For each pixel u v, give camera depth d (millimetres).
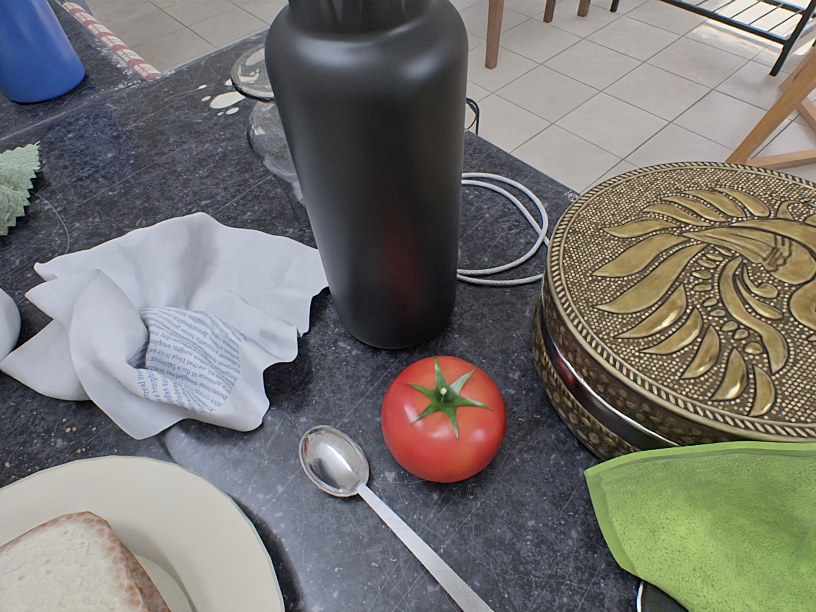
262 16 2474
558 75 2017
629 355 186
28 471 252
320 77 152
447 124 175
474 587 212
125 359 230
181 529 217
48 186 389
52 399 276
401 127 163
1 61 427
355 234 203
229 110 439
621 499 201
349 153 169
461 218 345
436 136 174
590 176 1642
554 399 236
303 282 317
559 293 209
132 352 237
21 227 362
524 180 365
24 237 356
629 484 195
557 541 221
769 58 2013
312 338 292
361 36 149
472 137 399
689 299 199
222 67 486
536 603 207
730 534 205
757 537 204
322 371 278
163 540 217
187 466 250
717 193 234
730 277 203
